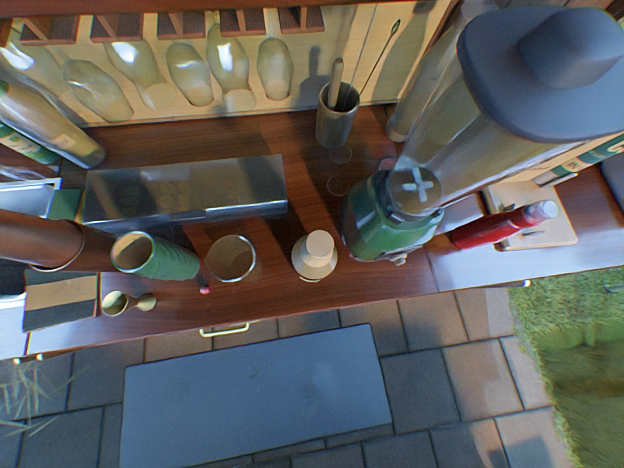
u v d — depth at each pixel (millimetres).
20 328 482
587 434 1214
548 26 161
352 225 486
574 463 1206
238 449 1166
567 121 161
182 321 498
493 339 1374
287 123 660
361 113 681
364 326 1358
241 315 506
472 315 1407
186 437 1172
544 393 1300
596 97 167
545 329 1392
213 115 642
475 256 567
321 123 568
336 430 1205
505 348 1360
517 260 568
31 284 498
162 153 616
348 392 1257
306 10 287
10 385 1212
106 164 599
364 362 1303
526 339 1371
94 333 485
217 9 272
